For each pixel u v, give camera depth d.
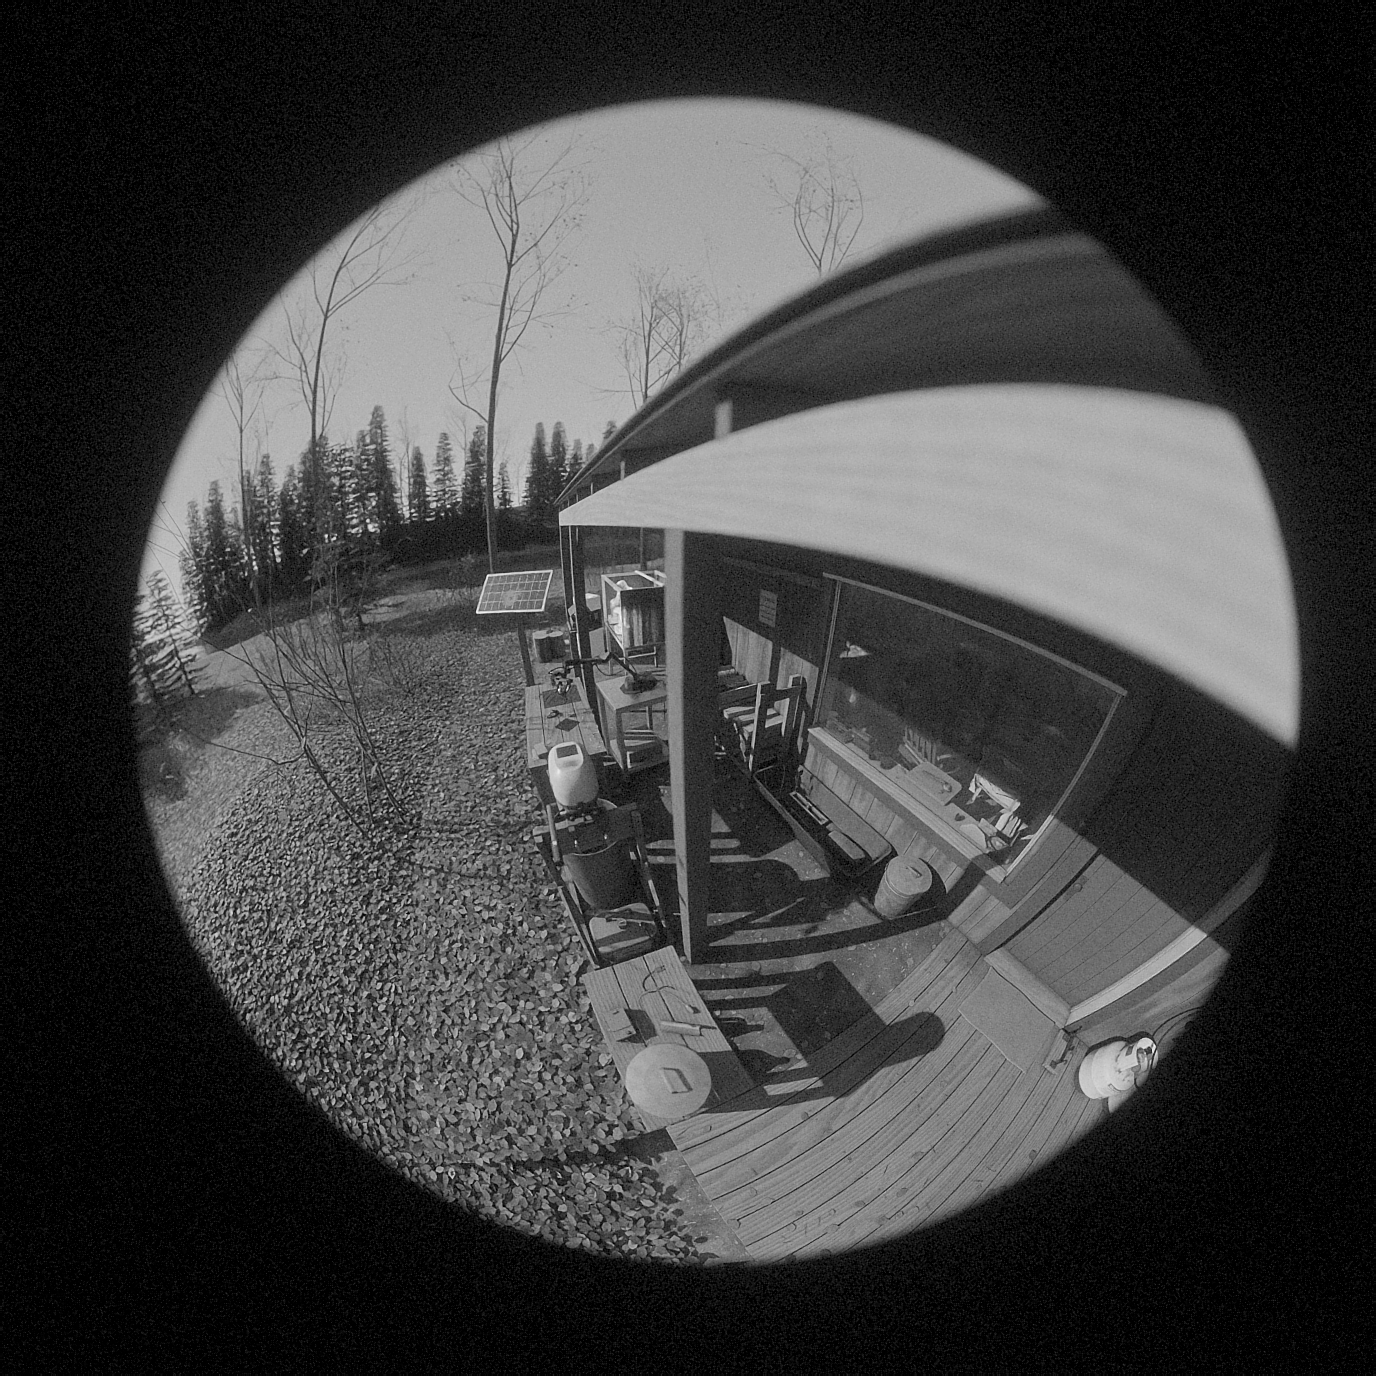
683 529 0.582
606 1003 0.928
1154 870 0.584
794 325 0.201
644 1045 0.793
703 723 0.787
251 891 0.806
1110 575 0.104
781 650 2.804
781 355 0.270
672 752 0.864
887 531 0.240
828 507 0.287
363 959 1.050
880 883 1.777
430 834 2.214
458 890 1.783
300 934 0.887
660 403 0.471
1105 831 0.789
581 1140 0.572
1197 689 0.482
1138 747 0.689
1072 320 0.070
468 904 1.697
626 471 0.844
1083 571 0.118
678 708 0.757
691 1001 0.974
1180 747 0.554
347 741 2.741
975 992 1.104
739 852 2.223
